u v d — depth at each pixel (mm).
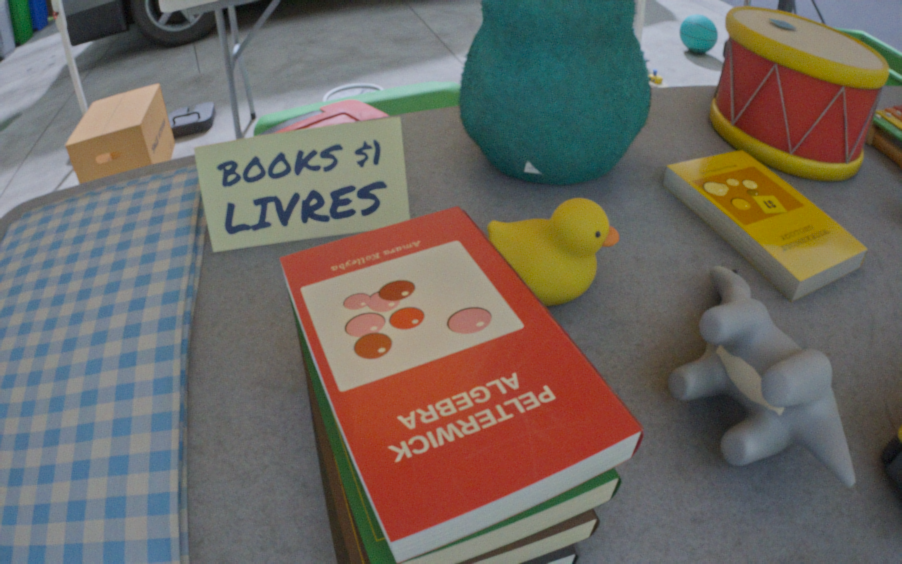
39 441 304
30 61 4024
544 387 243
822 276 402
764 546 258
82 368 354
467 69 488
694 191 485
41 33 5039
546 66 450
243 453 317
